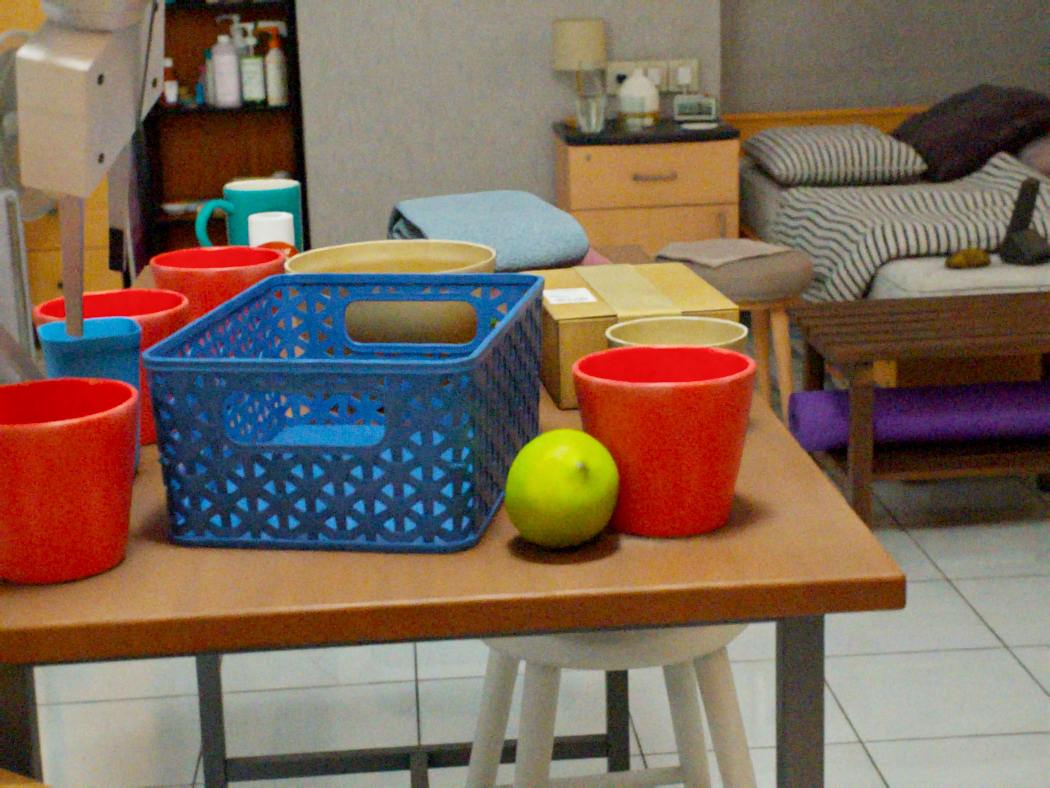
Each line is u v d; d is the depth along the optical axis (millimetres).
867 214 4092
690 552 1074
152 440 1336
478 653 2894
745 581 1026
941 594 3085
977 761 2484
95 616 1005
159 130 5401
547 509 1050
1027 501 3551
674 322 1362
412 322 1365
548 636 1733
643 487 1087
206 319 1193
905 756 2503
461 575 1048
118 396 1101
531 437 1278
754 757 2512
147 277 1982
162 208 5299
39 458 1024
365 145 5154
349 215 5196
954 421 3324
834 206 4240
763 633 2939
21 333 2826
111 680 2842
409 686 2779
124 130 1116
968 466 3262
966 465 3268
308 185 5168
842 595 1029
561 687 2757
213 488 1198
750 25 5481
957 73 5562
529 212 1876
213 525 1106
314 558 1084
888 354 3128
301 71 5094
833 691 2715
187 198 5452
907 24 5517
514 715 2666
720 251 3781
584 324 1379
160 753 2585
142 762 2560
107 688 2813
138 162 5292
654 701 2698
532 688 1762
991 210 3980
